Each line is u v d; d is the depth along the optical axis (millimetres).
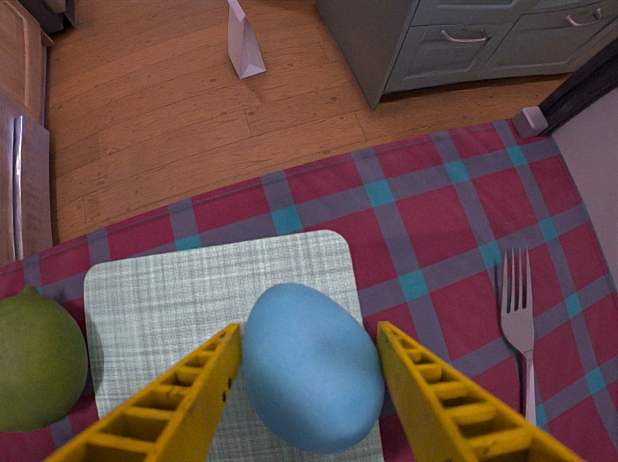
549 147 206
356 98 1142
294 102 1124
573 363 171
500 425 63
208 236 178
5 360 103
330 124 1110
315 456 153
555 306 179
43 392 111
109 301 166
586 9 788
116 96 1107
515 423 58
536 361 170
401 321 173
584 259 188
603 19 872
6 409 103
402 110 1141
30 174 836
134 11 1225
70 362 126
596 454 158
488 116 1166
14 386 103
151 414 66
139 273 170
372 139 1105
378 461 154
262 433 155
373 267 179
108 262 171
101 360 158
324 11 1183
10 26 906
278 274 174
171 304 168
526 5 706
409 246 183
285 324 120
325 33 1214
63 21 1165
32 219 810
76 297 166
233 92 1124
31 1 1023
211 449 151
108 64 1145
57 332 124
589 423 162
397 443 158
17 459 142
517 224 190
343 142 1096
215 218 181
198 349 106
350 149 1091
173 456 58
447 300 177
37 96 967
